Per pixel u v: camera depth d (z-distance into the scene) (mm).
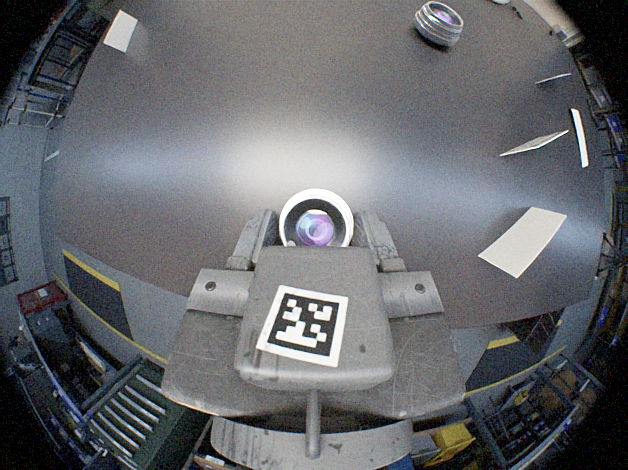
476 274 149
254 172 152
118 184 165
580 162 103
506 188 135
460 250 148
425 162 141
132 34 132
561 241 130
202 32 133
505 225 140
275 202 154
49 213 1117
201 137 151
